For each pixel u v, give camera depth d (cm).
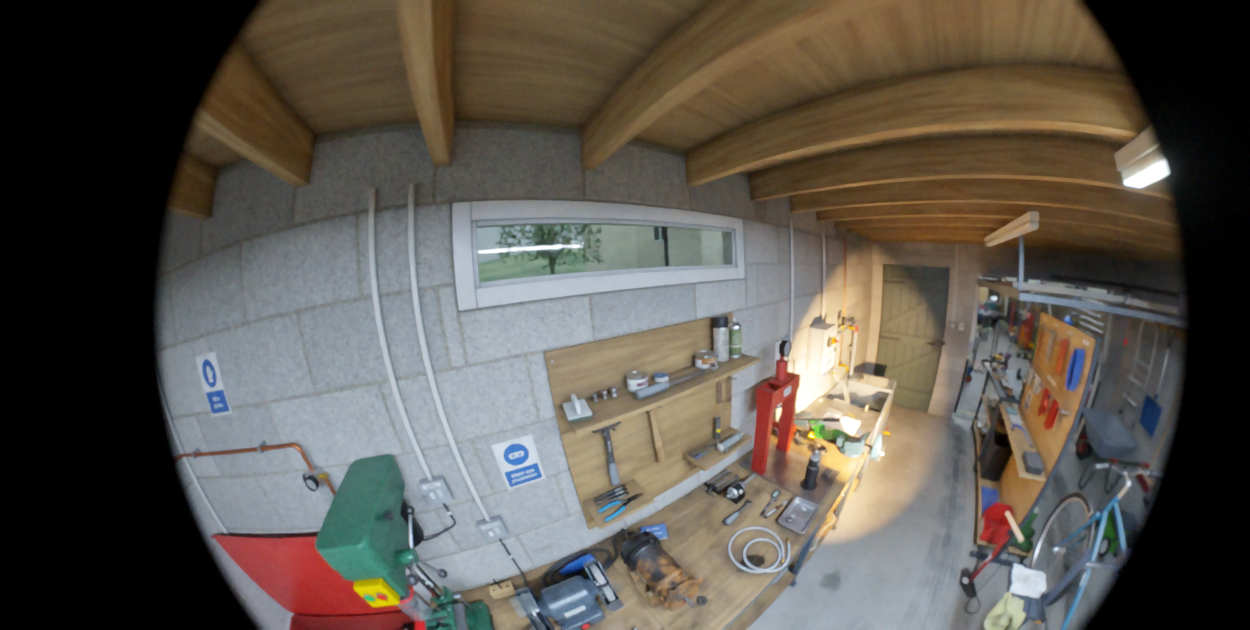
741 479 129.7
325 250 33.0
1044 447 60.7
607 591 57.9
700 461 108.5
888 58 31.8
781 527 94.1
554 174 71.3
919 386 282.8
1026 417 98.2
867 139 50.4
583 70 45.1
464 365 61.8
